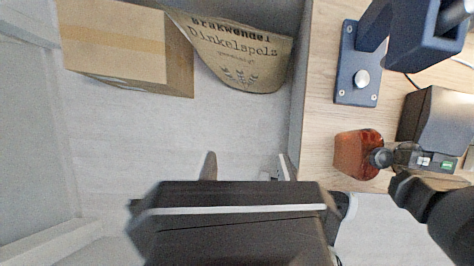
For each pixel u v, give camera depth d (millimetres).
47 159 1095
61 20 738
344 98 461
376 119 505
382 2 328
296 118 833
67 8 732
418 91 453
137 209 109
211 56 779
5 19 745
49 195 1139
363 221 1452
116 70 797
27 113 1033
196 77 1094
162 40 793
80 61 775
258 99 1162
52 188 1132
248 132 1199
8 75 986
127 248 1132
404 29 259
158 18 775
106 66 789
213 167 161
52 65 997
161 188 109
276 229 105
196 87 1106
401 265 1595
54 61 997
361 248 1506
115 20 759
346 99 462
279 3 793
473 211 206
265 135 1216
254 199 114
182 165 1195
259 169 1261
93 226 1164
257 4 811
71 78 1022
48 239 948
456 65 499
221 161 1219
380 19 346
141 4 883
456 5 203
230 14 895
